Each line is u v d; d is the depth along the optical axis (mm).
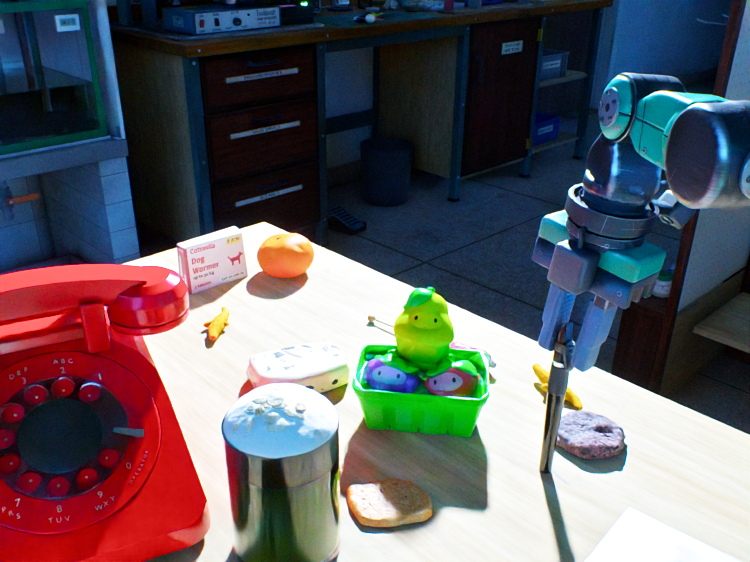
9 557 469
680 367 2165
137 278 553
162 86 2637
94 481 505
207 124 2577
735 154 338
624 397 694
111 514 498
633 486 584
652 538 517
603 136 468
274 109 2754
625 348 2113
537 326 2569
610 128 449
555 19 4997
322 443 457
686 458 615
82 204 2609
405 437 637
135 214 3122
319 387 689
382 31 2945
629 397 694
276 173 2860
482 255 3117
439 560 514
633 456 617
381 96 3849
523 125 3887
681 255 1903
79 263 2713
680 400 2175
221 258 890
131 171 3032
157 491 513
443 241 3251
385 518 542
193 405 676
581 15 5191
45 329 543
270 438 447
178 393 694
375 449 622
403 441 632
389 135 3895
